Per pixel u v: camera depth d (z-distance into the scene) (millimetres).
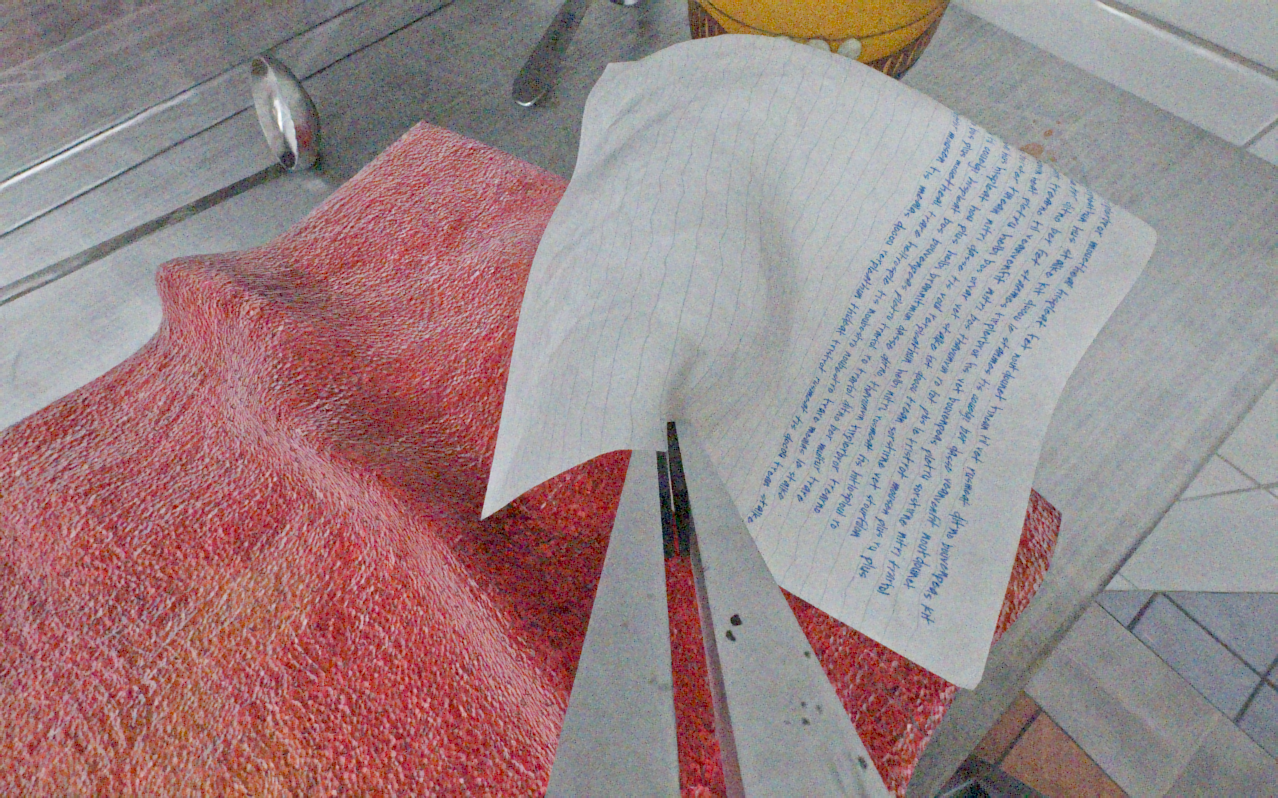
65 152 248
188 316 207
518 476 134
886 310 189
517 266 214
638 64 235
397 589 169
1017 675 153
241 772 153
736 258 133
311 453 170
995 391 184
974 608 156
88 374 217
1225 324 195
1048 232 180
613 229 152
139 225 235
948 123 183
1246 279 202
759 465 165
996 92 252
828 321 184
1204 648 906
